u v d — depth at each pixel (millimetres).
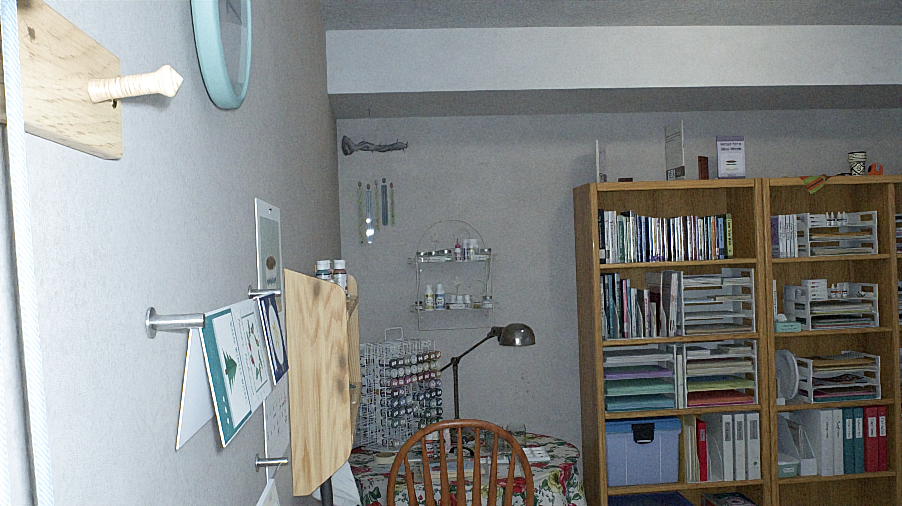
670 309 3601
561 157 3859
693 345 3844
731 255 3646
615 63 3265
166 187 728
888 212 3656
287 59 1767
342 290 1576
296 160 1888
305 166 2112
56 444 462
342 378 1576
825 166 3963
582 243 3700
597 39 3260
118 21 604
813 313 3664
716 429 3676
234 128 1085
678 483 3600
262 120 1353
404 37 3199
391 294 3795
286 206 1655
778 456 3714
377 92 3190
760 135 3937
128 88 494
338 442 1575
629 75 3270
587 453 3744
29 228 318
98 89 492
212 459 873
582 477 3864
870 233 3800
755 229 3608
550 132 3855
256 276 1230
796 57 3326
